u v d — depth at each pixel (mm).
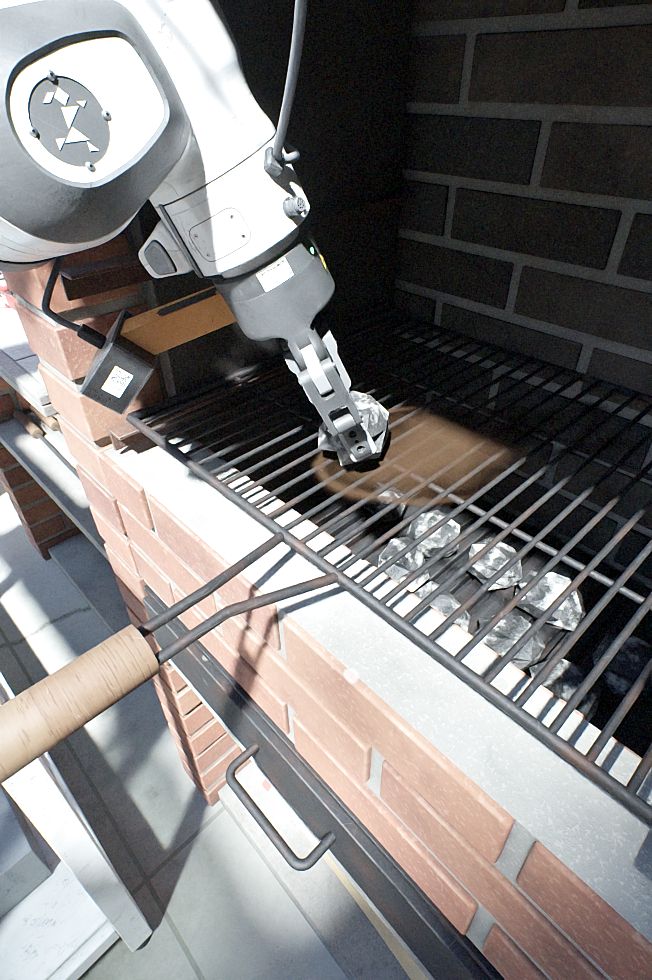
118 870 1041
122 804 1130
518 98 558
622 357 592
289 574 442
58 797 637
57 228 262
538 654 582
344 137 603
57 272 389
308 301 368
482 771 320
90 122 248
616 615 668
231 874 1032
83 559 1611
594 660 575
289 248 353
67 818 664
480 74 574
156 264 393
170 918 985
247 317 375
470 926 410
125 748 1218
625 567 703
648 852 289
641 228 528
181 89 284
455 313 717
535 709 349
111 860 1054
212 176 309
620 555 694
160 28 271
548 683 533
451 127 618
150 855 1058
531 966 358
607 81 501
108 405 389
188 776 1169
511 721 343
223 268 343
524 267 625
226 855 1056
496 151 594
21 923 861
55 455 1286
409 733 338
